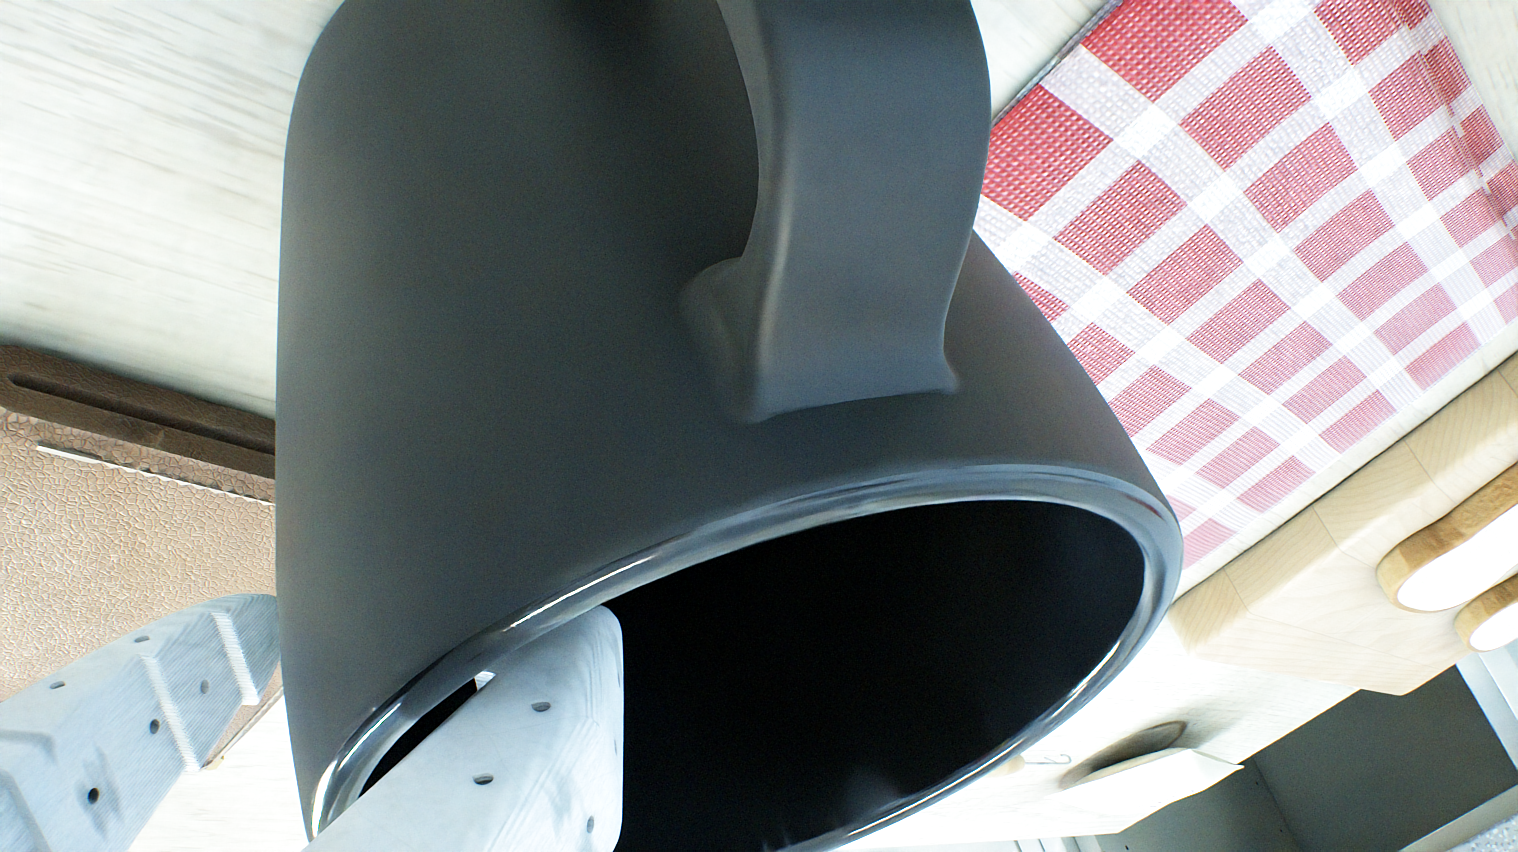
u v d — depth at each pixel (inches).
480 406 3.51
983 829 26.14
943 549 6.15
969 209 3.09
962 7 2.89
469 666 3.29
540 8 4.67
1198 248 9.68
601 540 3.16
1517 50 8.93
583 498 3.24
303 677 3.80
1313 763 51.91
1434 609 18.77
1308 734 52.31
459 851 3.01
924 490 3.31
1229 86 8.04
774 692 6.55
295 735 3.93
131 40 5.35
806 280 3.08
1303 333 11.52
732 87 4.37
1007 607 5.82
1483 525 15.75
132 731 4.05
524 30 4.58
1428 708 48.62
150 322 6.95
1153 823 41.11
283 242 5.19
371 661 3.43
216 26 5.49
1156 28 7.36
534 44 4.50
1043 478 3.50
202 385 7.57
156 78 5.60
